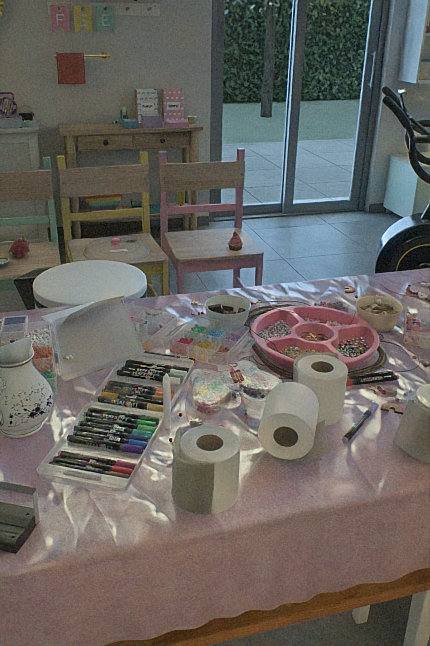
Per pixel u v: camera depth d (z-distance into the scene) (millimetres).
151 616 972
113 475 1030
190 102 4234
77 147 3874
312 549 1016
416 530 1072
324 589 1071
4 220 2857
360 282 1797
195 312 1609
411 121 2842
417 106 4704
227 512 977
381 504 1019
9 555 896
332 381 1140
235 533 956
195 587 975
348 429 1173
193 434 989
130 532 938
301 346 1422
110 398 1229
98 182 2888
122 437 1126
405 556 1086
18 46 3811
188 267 2808
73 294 1834
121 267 2023
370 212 4972
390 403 1242
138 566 930
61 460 1065
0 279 2575
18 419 1092
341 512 1001
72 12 3796
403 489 1029
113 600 948
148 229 3075
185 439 978
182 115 4137
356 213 4956
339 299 1691
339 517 1007
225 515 971
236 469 965
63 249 4151
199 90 4217
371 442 1139
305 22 4286
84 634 950
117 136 3909
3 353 1129
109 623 967
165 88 4116
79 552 902
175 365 1342
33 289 1890
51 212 2888
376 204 4956
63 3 3763
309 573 1033
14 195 2799
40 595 901
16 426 1100
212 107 4349
